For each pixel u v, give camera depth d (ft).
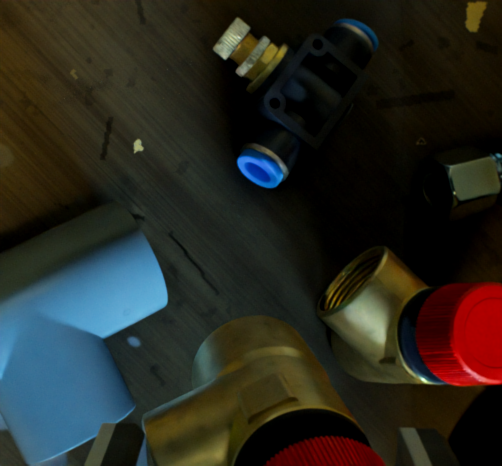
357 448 0.482
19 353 0.726
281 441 0.513
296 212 0.928
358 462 0.469
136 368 0.868
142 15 0.909
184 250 0.893
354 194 0.946
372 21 0.974
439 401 0.945
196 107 0.913
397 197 0.959
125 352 0.867
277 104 0.871
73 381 0.731
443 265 0.964
